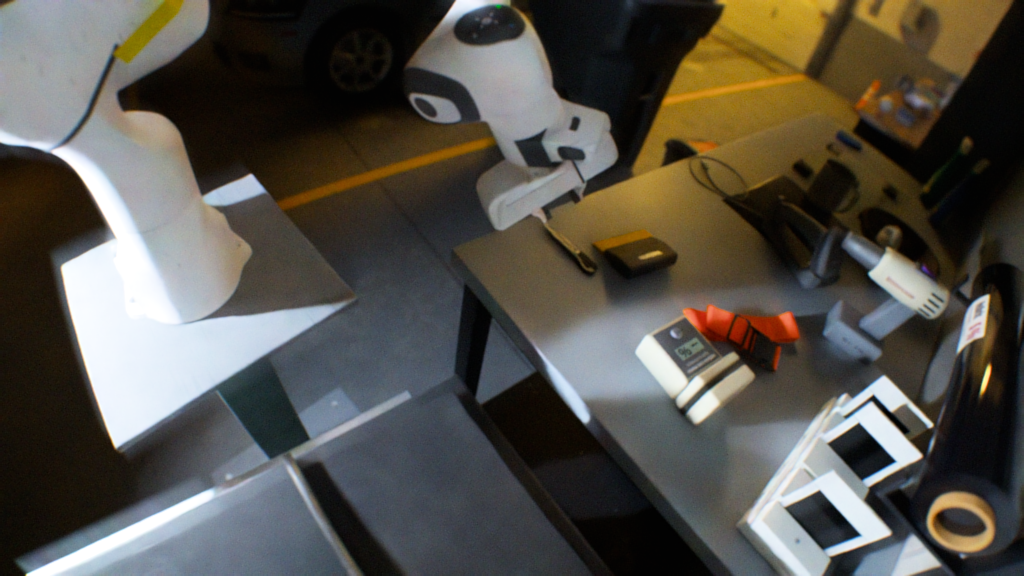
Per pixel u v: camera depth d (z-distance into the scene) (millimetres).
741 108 3791
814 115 1579
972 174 1041
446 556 388
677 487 543
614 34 1834
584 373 642
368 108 2743
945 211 1126
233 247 543
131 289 458
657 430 596
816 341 751
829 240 778
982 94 1134
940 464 275
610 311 726
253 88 2776
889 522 465
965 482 247
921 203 1278
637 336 700
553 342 670
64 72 250
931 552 278
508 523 418
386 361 1609
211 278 502
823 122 1550
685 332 652
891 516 472
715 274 826
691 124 3313
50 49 234
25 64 221
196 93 2671
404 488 425
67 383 1280
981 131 1181
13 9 212
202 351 479
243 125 2465
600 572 398
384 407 530
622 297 750
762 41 5564
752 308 781
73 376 1304
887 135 1811
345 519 394
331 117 2623
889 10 4092
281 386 747
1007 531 221
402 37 2590
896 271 621
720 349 706
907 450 452
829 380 694
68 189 1911
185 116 2471
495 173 589
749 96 4073
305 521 385
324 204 2100
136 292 461
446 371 1622
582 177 615
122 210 378
